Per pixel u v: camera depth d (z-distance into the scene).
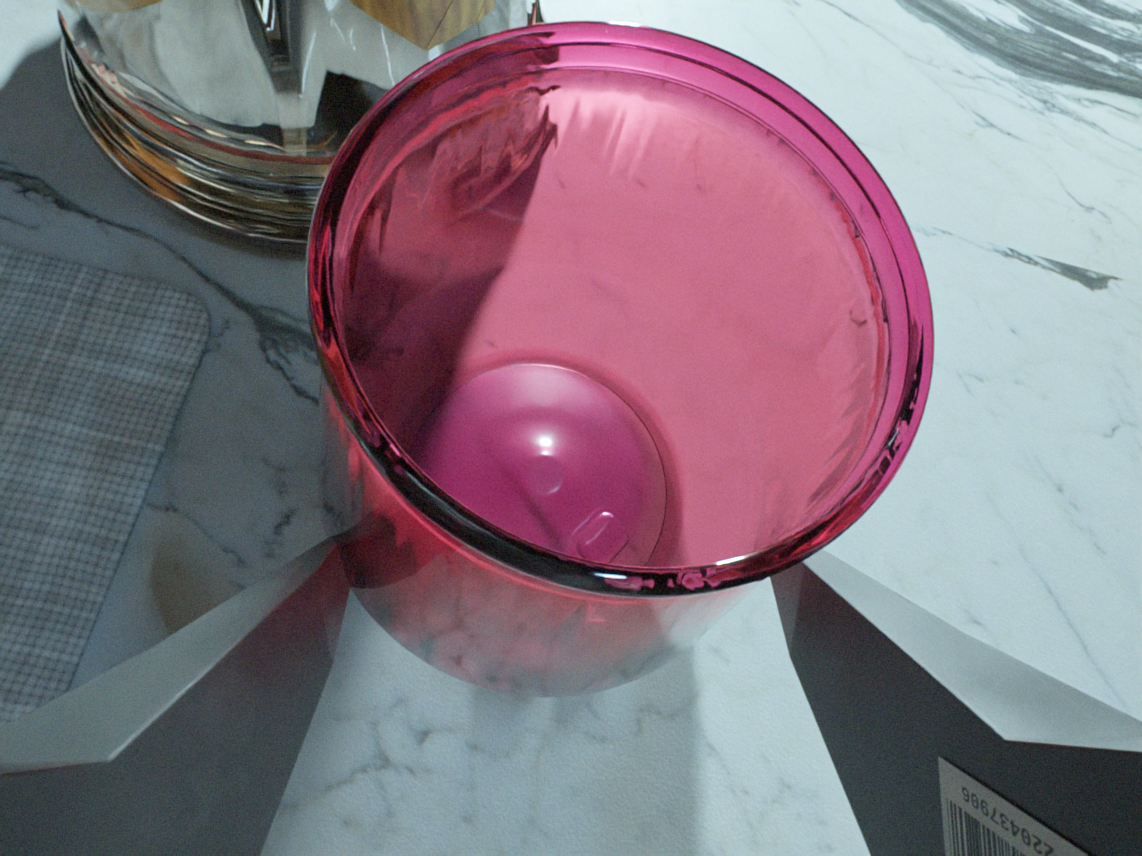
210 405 0.157
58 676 0.136
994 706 0.075
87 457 0.149
